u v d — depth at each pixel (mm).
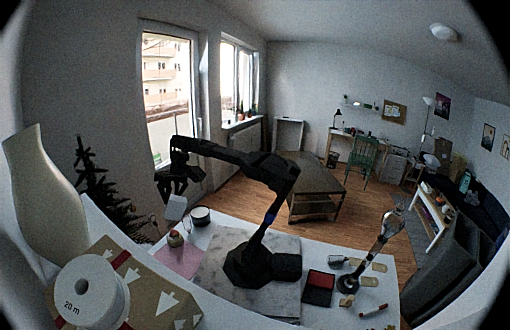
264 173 356
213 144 465
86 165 582
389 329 263
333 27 1695
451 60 760
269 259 622
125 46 787
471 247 297
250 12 1595
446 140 1882
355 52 2315
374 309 358
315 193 1641
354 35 1752
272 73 3223
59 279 62
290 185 362
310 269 576
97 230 217
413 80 1934
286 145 3744
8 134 114
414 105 2130
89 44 546
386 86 2307
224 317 133
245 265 524
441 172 1943
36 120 404
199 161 2091
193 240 732
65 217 121
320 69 2785
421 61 1487
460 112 1447
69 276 69
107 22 571
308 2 1166
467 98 1173
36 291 52
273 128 3431
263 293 497
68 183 147
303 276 564
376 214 1873
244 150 2778
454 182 1639
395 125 2512
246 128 2681
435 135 2055
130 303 88
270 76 3270
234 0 1268
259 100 3205
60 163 610
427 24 537
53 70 404
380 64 2177
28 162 80
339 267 578
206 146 449
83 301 58
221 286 520
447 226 875
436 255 530
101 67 699
